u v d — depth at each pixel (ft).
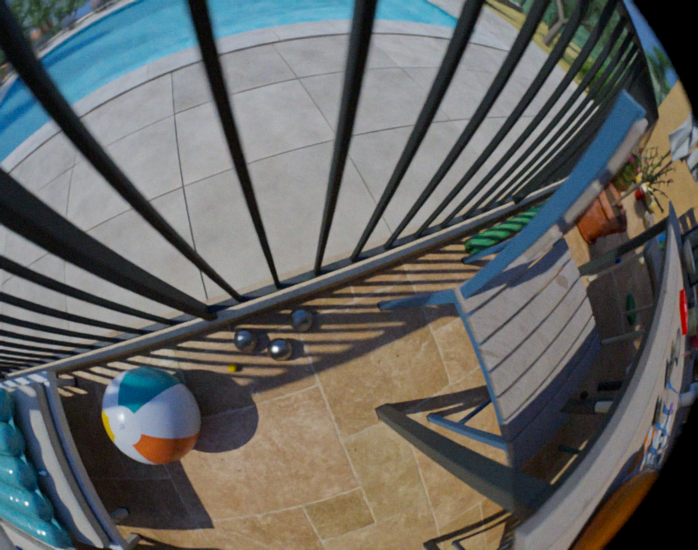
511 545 1.329
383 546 1.787
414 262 2.980
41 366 2.305
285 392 2.545
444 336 2.694
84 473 1.368
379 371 2.599
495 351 1.234
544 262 1.406
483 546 1.494
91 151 0.496
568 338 1.211
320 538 1.895
